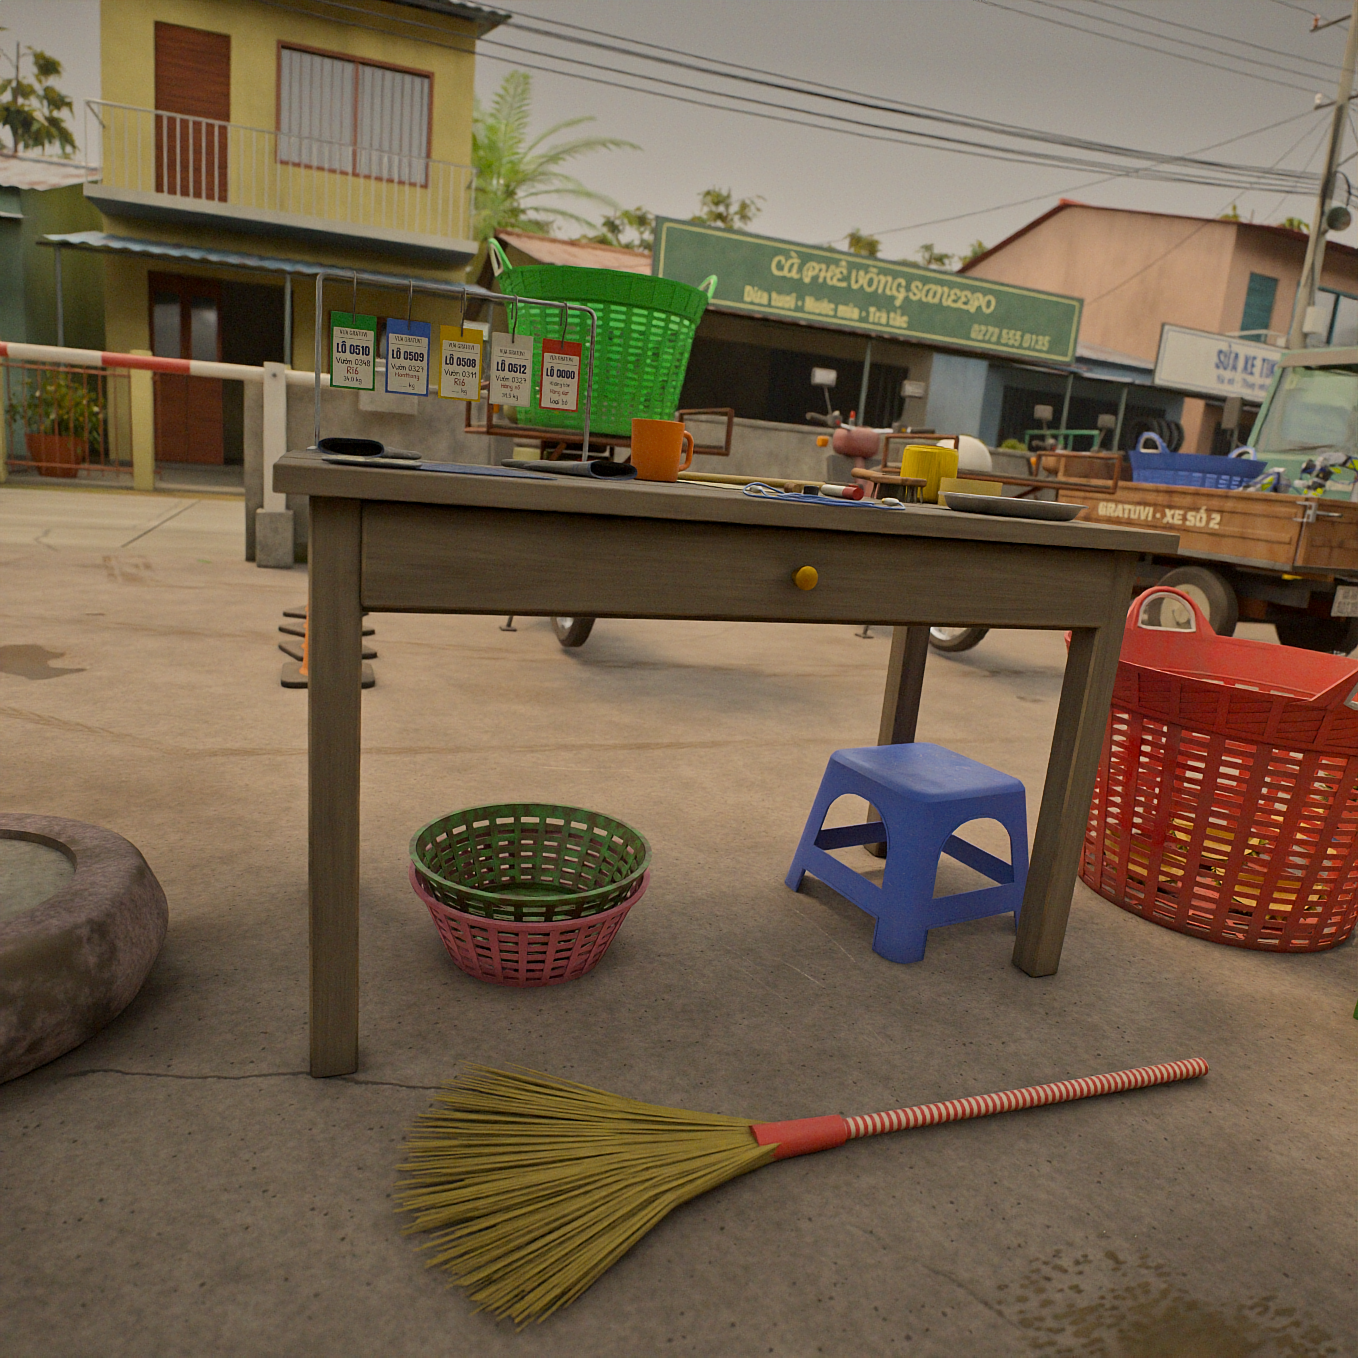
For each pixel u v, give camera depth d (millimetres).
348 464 1006
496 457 4210
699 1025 1302
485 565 1037
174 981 1284
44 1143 973
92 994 1094
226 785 1994
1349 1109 1231
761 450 6111
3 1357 743
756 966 1471
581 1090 1100
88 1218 887
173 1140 998
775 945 1541
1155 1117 1186
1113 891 1871
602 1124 1040
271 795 1964
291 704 2617
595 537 1073
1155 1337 865
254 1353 773
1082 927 1702
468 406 3316
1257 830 2075
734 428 6011
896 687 1868
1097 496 5165
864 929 1623
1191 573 4644
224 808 1875
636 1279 884
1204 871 1658
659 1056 1226
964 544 1252
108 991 1118
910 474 1725
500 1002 1312
